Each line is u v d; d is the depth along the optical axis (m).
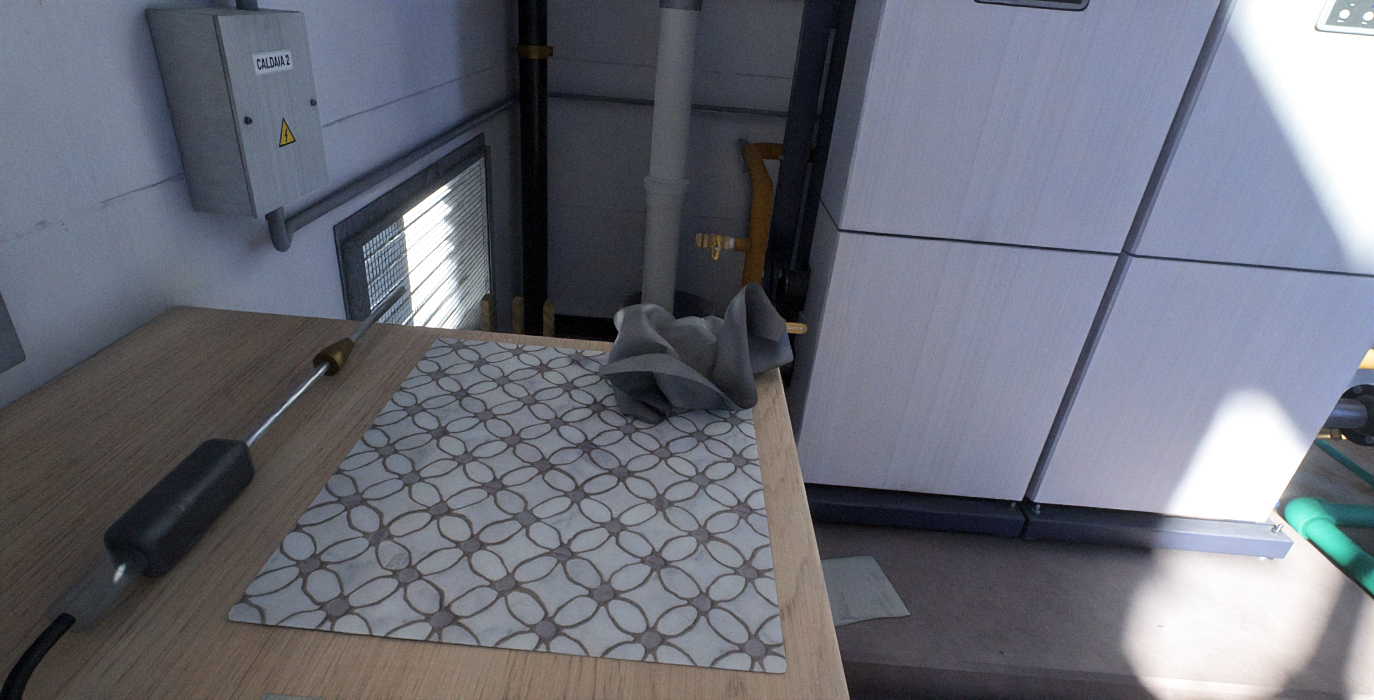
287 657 0.348
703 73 2.026
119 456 0.475
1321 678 1.349
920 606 1.435
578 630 0.374
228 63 0.636
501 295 1.987
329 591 0.385
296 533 0.422
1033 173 1.275
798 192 1.712
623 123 2.099
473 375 0.605
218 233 0.740
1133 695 1.329
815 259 1.538
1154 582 1.550
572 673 0.352
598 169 2.165
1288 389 1.457
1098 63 1.187
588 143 2.130
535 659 0.357
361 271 1.041
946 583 1.499
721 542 0.443
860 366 1.471
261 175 0.700
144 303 0.645
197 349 0.611
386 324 0.681
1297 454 1.529
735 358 0.560
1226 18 1.154
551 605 0.388
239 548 0.409
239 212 0.699
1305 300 1.366
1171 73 1.190
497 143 1.801
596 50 2.009
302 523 0.430
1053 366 1.454
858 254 1.359
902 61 1.198
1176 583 1.553
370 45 1.051
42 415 0.509
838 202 1.362
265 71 0.691
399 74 1.164
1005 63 1.193
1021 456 1.559
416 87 1.240
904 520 1.622
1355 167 1.249
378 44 1.077
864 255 1.359
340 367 0.576
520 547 0.426
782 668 0.363
